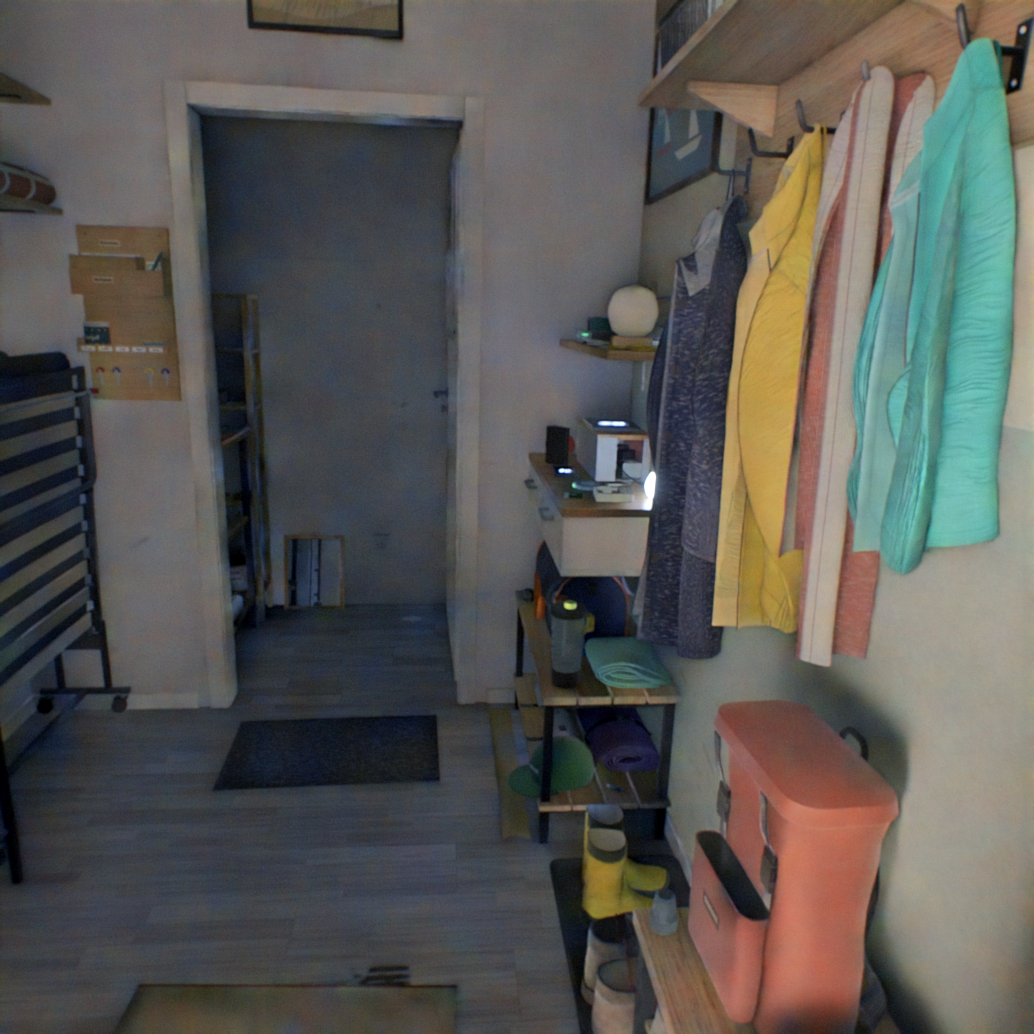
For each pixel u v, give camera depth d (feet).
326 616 12.423
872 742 3.950
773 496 4.088
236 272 11.538
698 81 4.854
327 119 8.282
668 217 7.565
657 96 5.212
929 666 3.492
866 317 3.086
